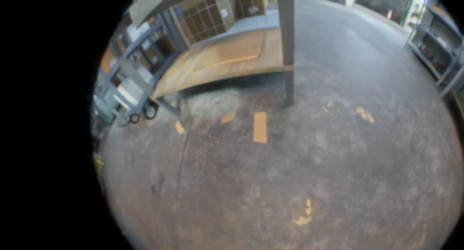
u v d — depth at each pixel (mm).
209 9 432
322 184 363
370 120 470
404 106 505
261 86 590
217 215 315
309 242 272
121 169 323
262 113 503
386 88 571
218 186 366
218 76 330
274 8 1791
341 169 383
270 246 269
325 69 644
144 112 443
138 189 299
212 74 331
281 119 490
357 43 860
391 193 315
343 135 444
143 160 396
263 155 420
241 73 333
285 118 491
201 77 331
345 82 588
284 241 278
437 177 280
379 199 314
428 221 181
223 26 568
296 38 874
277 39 423
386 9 2836
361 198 327
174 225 262
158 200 304
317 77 609
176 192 340
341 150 416
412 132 425
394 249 184
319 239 275
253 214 323
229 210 327
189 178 375
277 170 393
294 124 476
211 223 297
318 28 1020
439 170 293
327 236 277
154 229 210
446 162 294
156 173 369
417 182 307
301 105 520
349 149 415
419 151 373
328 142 433
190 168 395
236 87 599
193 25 487
